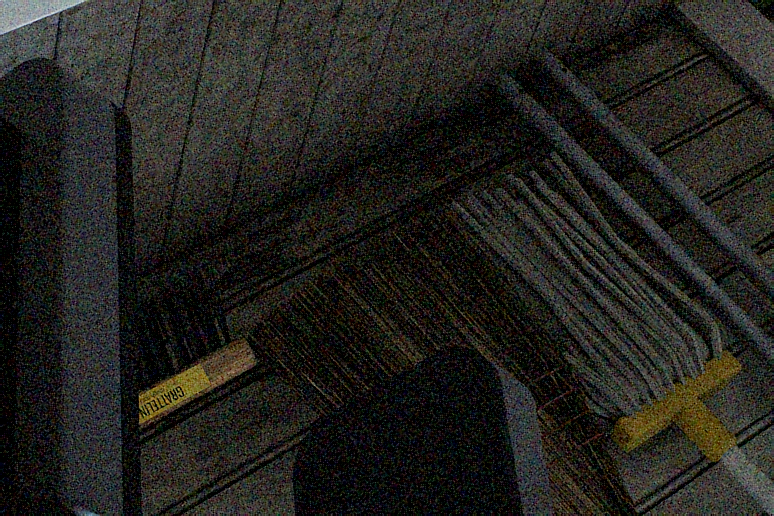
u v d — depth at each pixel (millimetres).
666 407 1918
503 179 2165
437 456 164
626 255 2017
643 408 1911
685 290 2124
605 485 1772
